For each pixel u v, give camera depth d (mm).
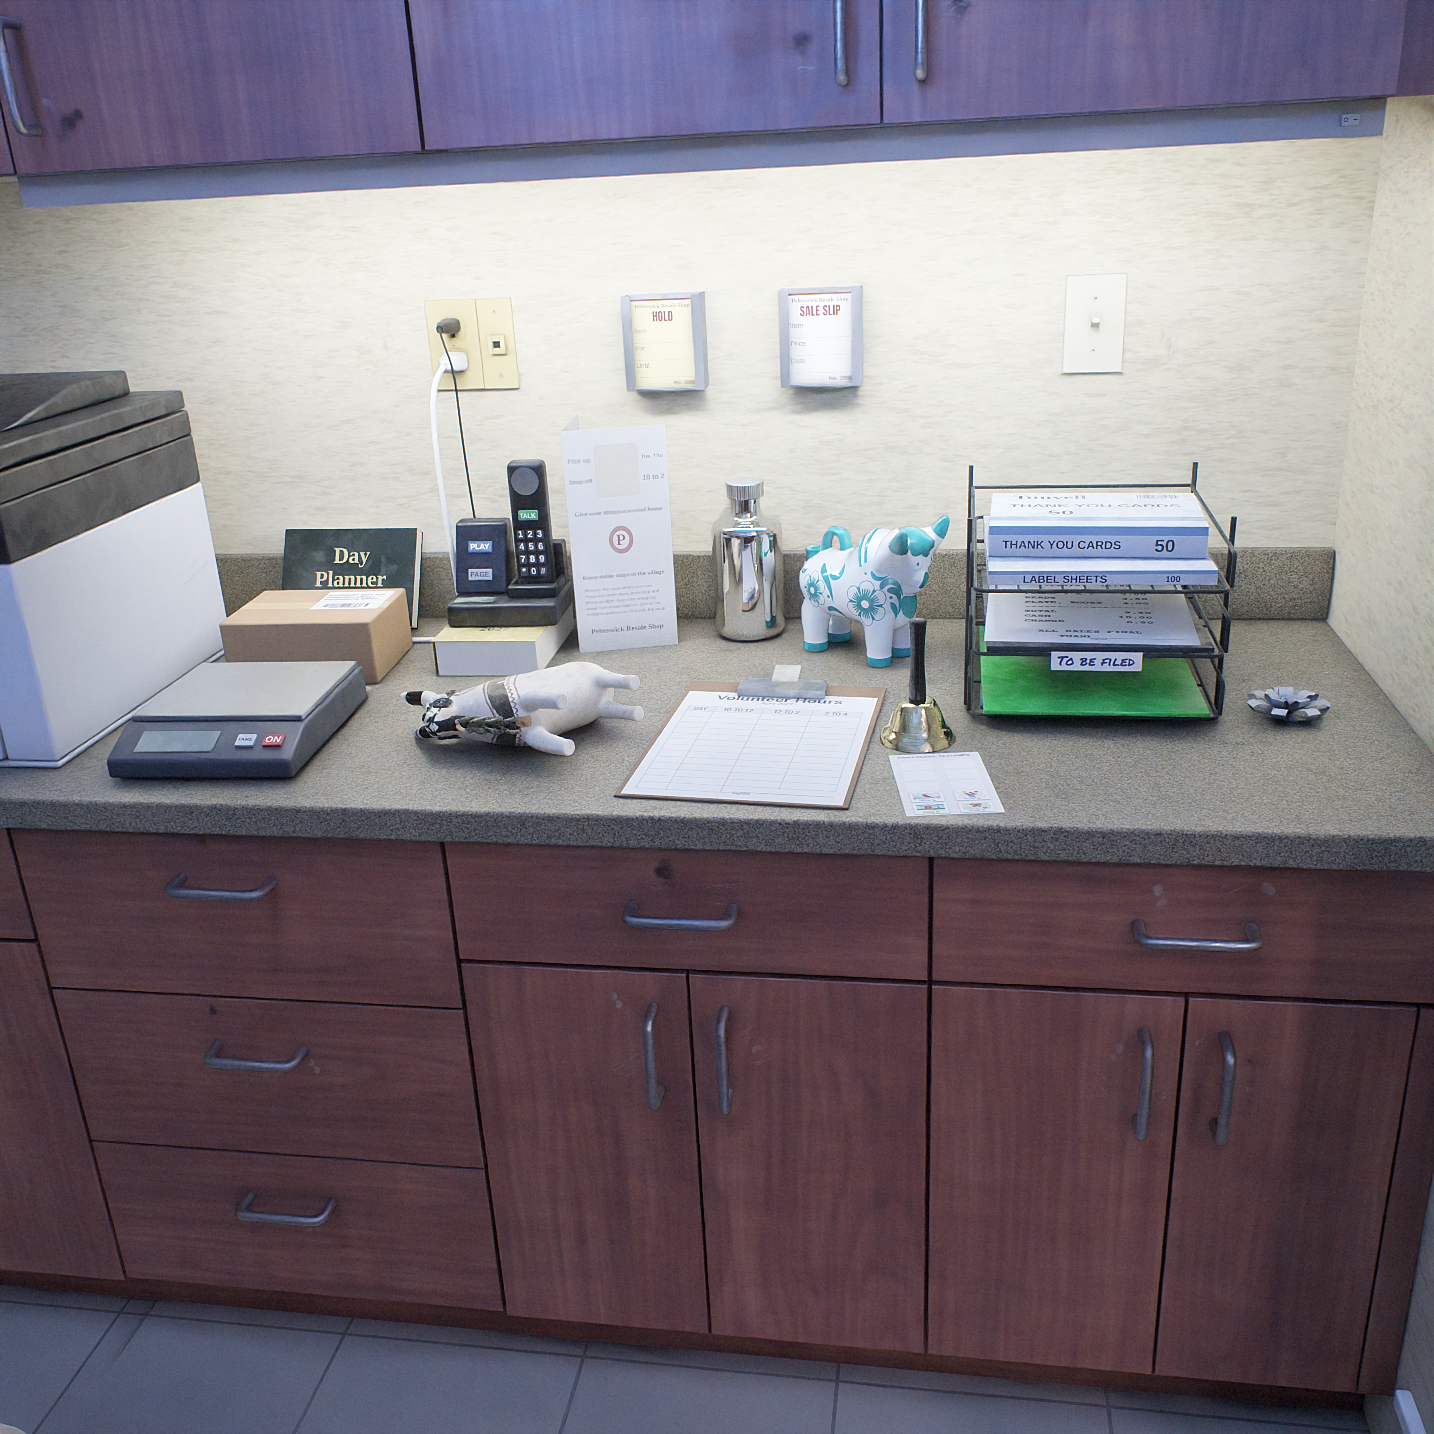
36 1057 1563
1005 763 1364
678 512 1821
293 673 1566
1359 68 1226
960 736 1433
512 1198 1526
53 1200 1644
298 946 1445
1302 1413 1536
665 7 1299
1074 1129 1373
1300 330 1617
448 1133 1506
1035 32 1257
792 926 1340
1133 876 1262
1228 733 1405
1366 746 1358
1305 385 1638
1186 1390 1562
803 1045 1389
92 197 1491
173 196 1477
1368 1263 1376
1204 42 1238
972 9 1258
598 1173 1493
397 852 1382
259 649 1673
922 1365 1612
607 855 1344
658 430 1657
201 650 1751
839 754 1397
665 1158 1471
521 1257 1556
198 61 1386
